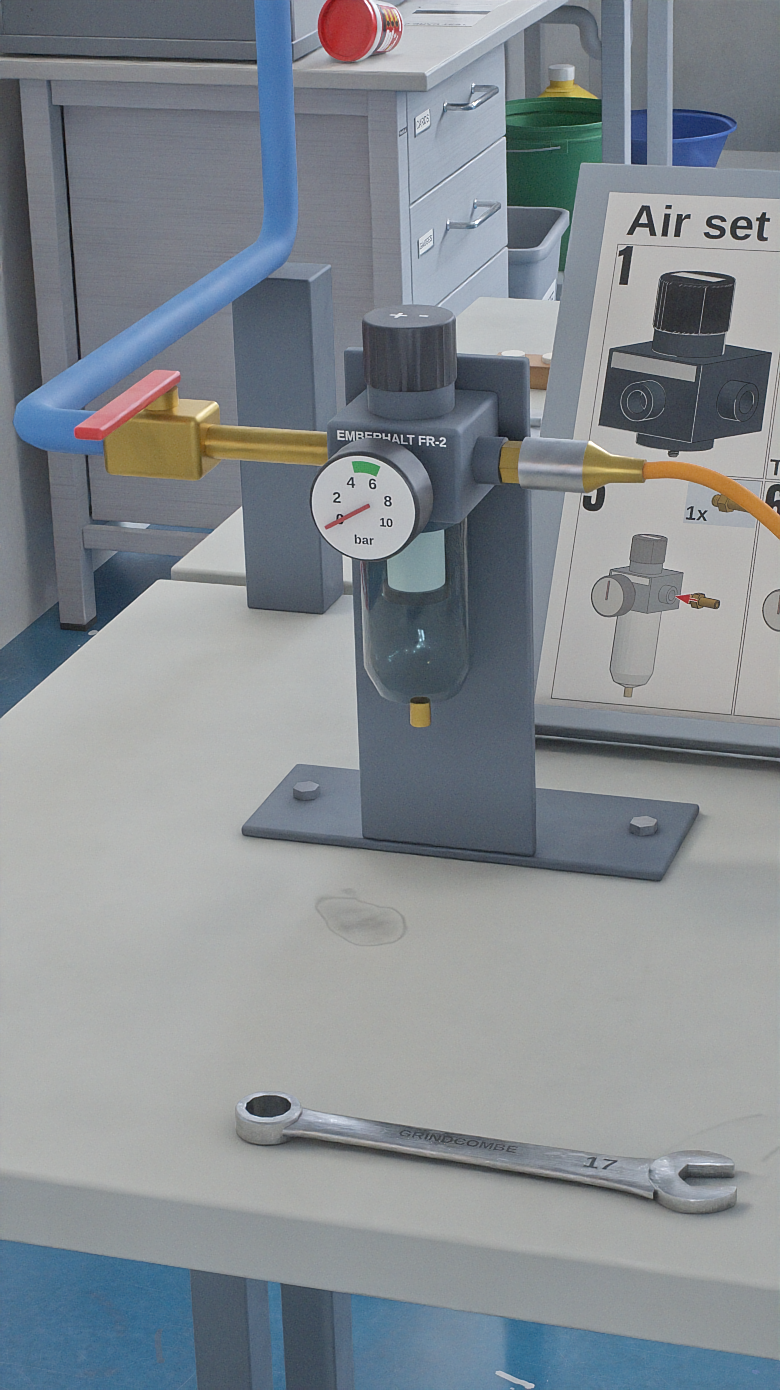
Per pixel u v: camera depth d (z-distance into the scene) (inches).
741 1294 46.38
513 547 57.55
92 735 66.91
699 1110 51.04
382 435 54.72
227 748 66.00
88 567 168.59
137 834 62.01
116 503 167.41
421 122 156.37
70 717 67.91
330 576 73.63
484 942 57.04
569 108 215.97
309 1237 48.50
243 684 69.43
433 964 56.27
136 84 156.71
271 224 70.60
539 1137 50.38
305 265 71.63
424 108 156.70
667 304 67.11
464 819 60.01
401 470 53.06
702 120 240.45
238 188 158.39
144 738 66.66
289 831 61.39
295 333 70.93
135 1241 49.61
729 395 66.23
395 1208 48.48
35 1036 54.16
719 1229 47.62
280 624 72.93
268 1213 48.59
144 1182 49.45
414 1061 52.89
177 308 64.89
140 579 176.83
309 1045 53.54
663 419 66.52
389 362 54.57
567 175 208.25
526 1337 104.59
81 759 65.69
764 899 58.36
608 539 66.22
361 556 53.85
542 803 62.24
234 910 58.62
